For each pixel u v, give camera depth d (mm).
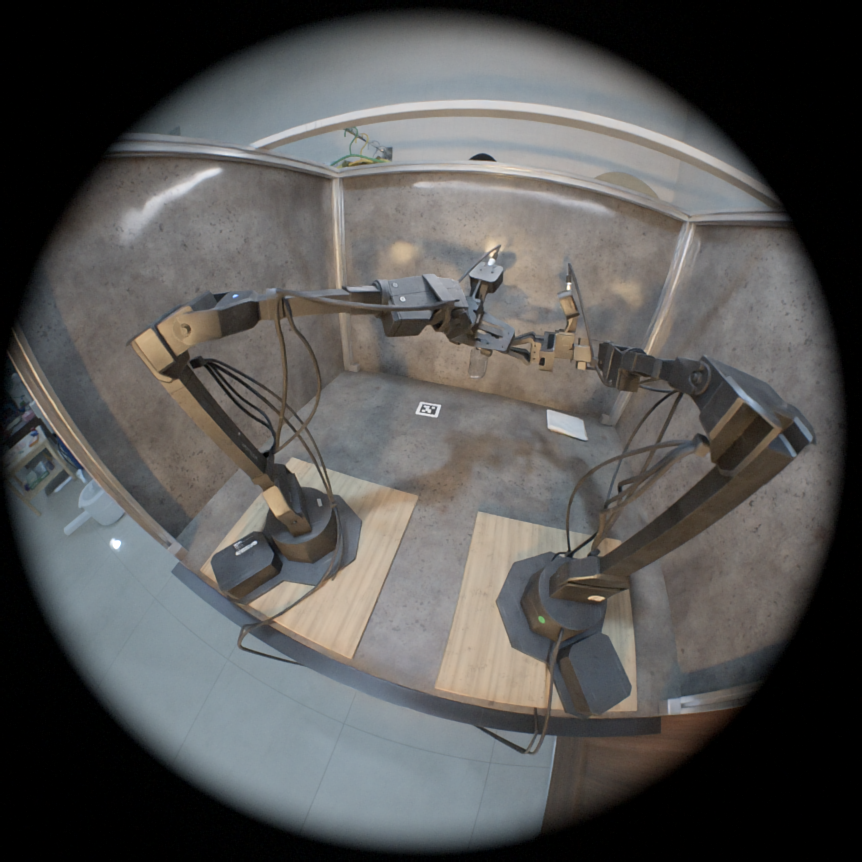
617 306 644
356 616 379
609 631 347
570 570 298
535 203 553
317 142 814
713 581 288
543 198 538
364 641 356
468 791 500
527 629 360
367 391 935
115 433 297
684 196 539
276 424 736
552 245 610
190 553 423
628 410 767
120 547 1054
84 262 178
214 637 861
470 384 967
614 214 498
